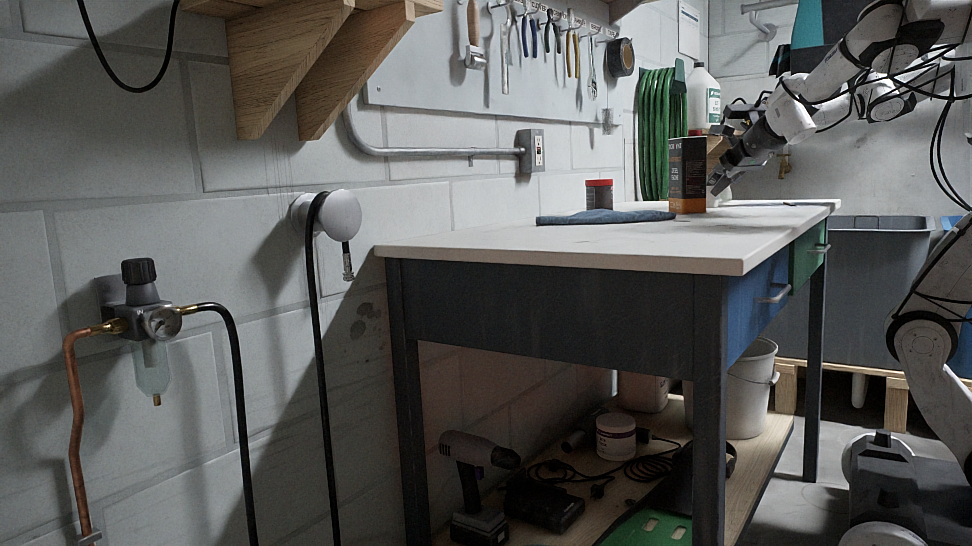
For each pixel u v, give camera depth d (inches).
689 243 39.82
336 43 38.72
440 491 57.33
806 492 75.49
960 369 84.45
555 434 75.50
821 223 69.66
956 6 44.10
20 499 29.88
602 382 86.42
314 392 44.53
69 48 30.63
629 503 58.38
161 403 35.41
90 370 32.22
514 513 56.69
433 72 52.38
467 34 55.95
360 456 48.63
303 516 44.27
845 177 109.91
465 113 57.42
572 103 73.26
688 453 62.11
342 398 46.85
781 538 66.61
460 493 59.94
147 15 33.59
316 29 32.89
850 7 93.72
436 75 52.72
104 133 32.16
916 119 102.71
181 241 35.87
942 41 45.58
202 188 36.82
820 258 70.53
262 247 40.37
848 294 90.37
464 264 44.25
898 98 61.73
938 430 58.44
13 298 29.26
